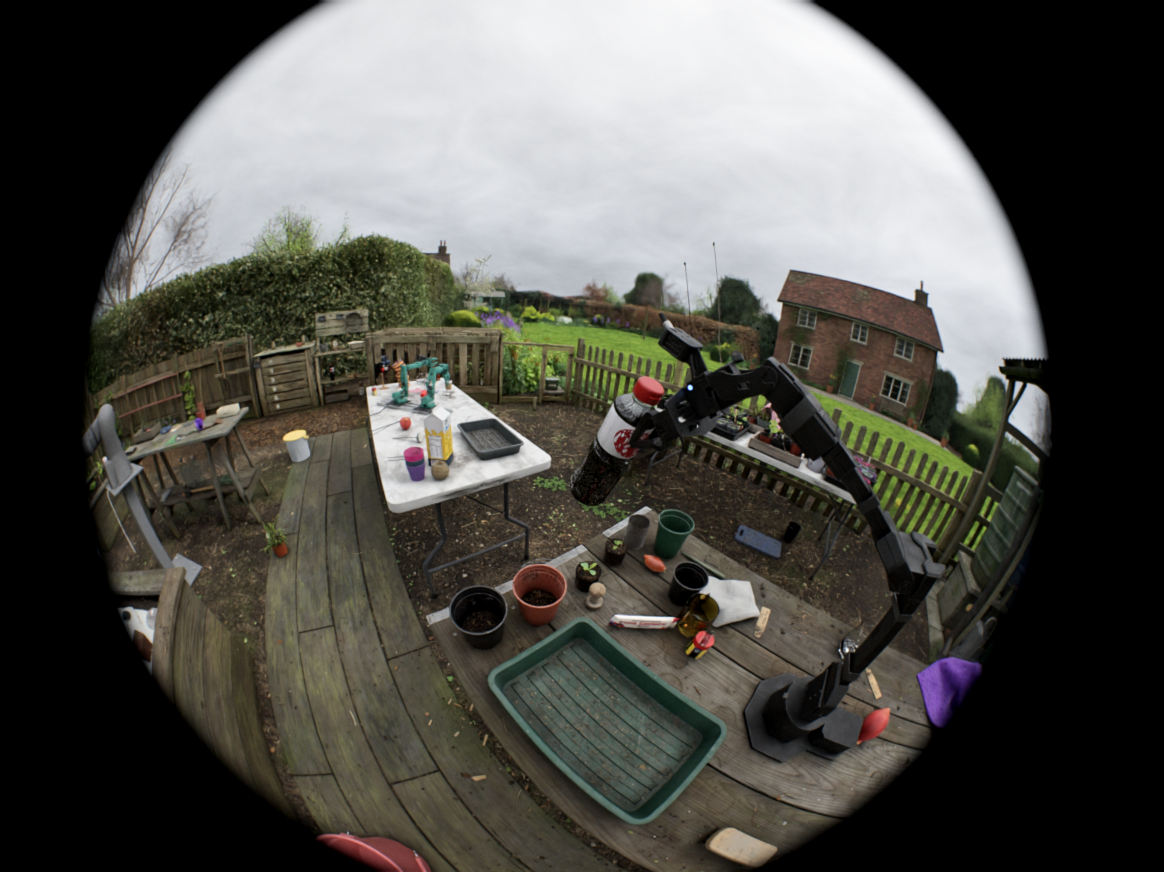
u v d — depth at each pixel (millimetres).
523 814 328
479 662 411
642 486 2504
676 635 491
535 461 1300
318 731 374
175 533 627
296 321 3685
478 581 1414
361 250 4105
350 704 574
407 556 1475
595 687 382
